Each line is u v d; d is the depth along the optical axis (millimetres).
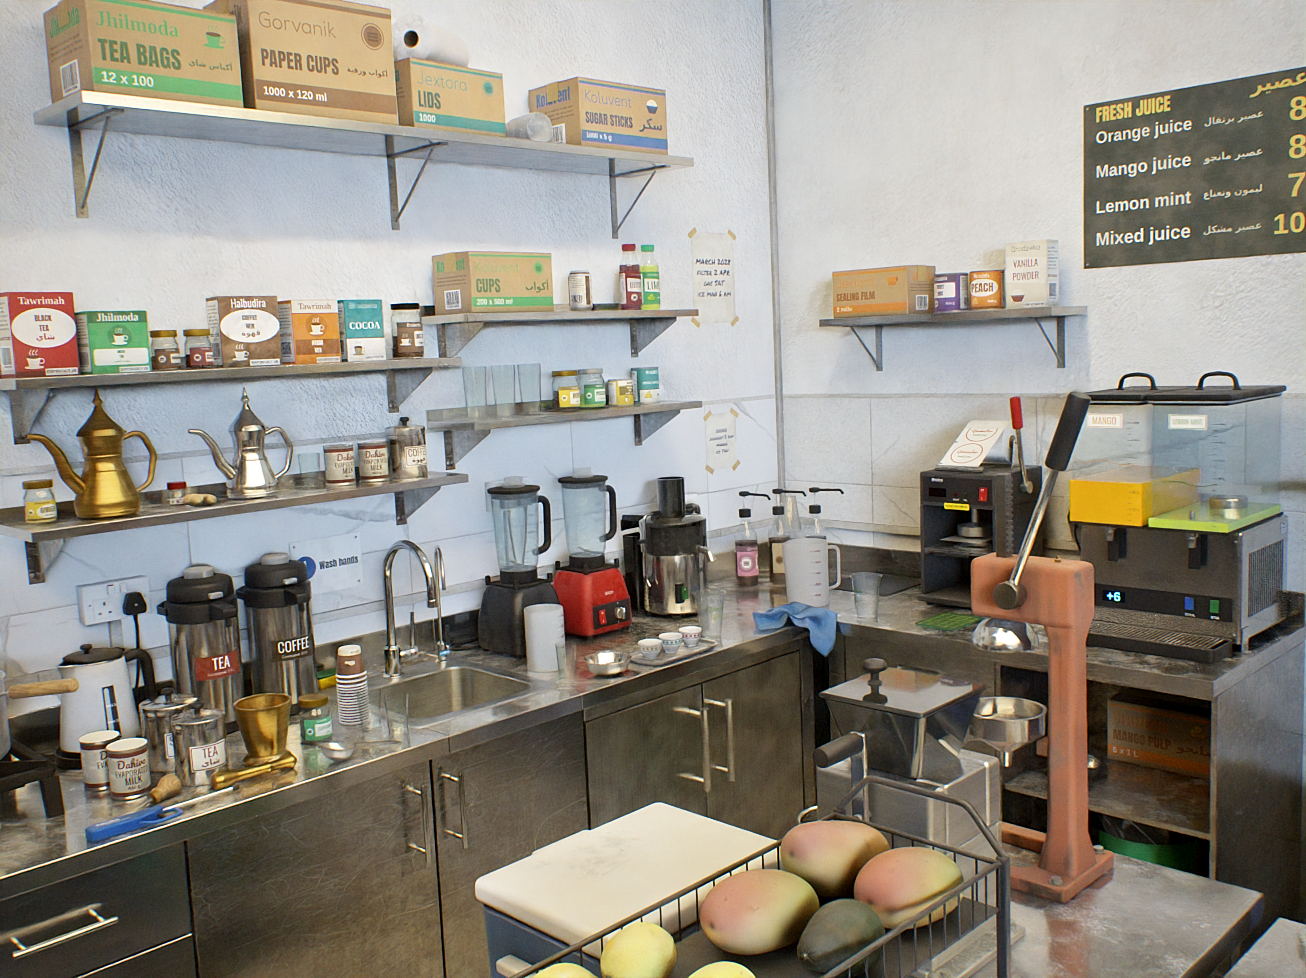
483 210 3375
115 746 2301
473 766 2676
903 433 3996
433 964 2628
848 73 3984
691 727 3180
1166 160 3298
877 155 3942
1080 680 1741
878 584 3925
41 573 2560
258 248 2909
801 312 4233
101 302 2657
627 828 1473
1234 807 2878
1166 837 3075
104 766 2341
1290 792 3171
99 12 2387
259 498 2769
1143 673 2844
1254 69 3121
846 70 3988
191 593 2607
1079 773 1753
